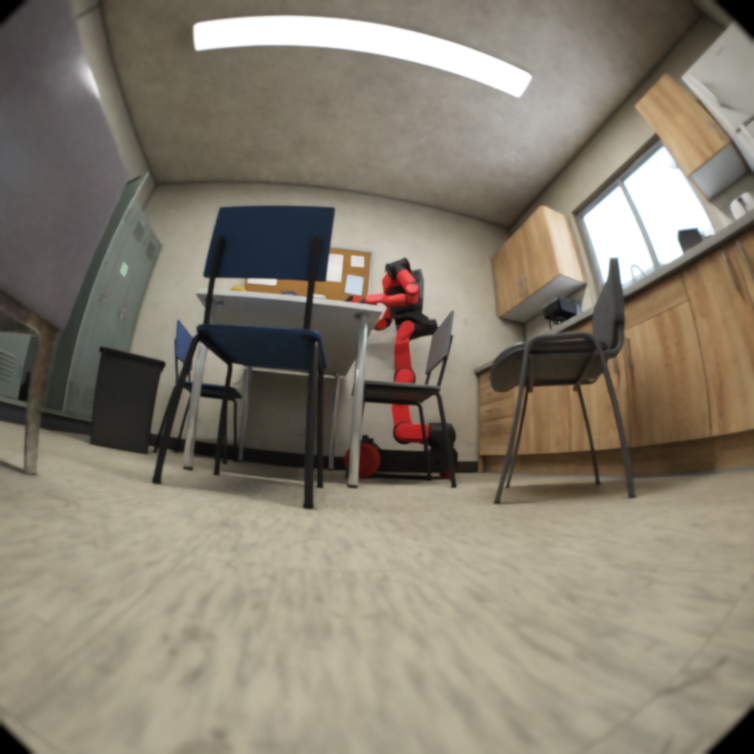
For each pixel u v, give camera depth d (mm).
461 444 2625
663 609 125
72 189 349
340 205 2955
